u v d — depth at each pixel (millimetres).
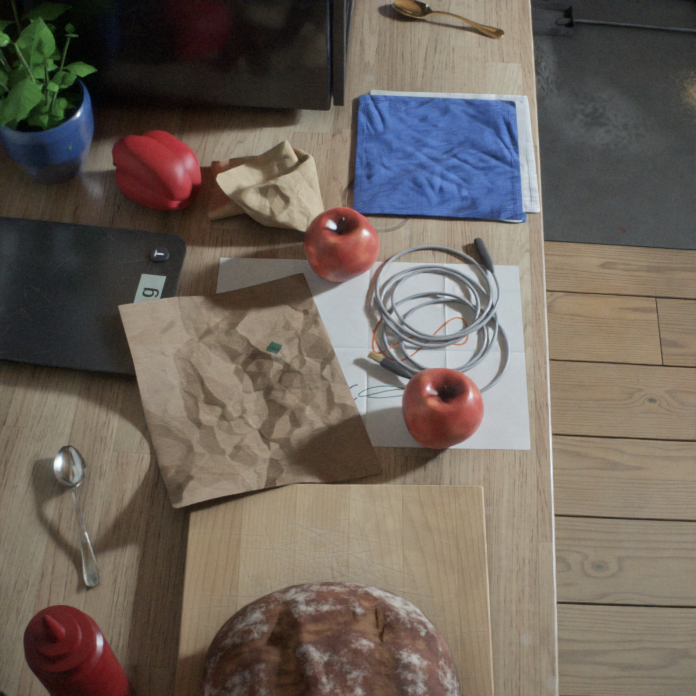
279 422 1022
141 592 929
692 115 2535
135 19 1125
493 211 1162
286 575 920
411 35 1320
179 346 1054
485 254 1126
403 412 993
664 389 2124
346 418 1025
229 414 1026
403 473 997
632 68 2619
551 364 2152
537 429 1024
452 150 1209
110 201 1168
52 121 1115
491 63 1295
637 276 2275
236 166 1172
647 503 1990
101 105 1247
